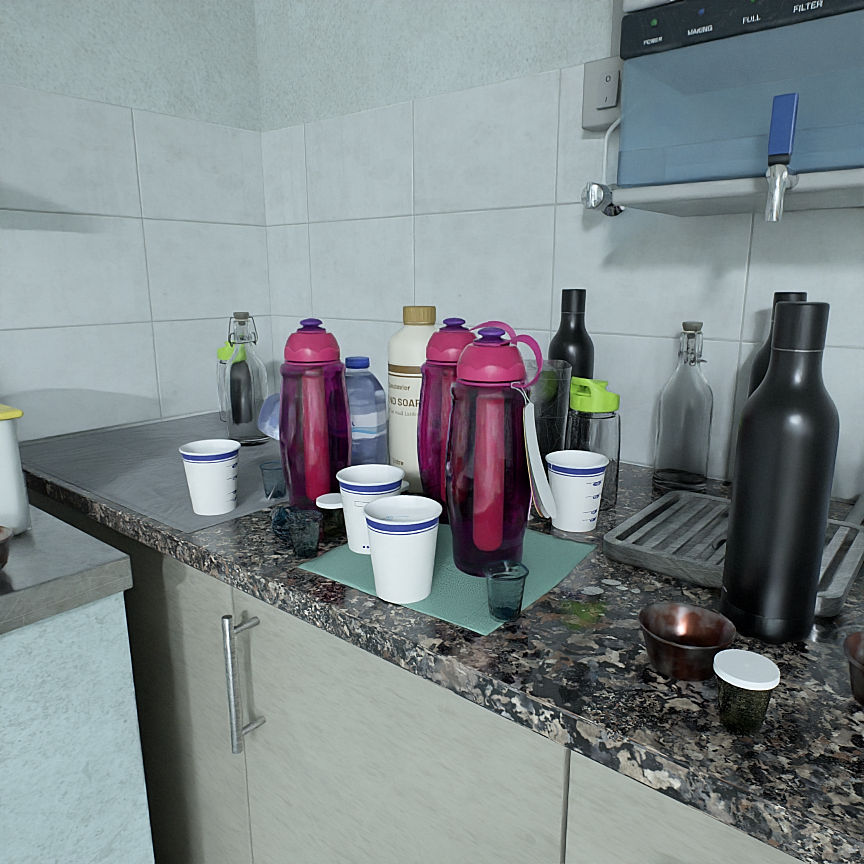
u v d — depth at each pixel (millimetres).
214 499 827
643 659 521
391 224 1297
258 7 1432
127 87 1261
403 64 1220
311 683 717
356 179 1334
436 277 1251
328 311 1453
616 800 495
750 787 391
